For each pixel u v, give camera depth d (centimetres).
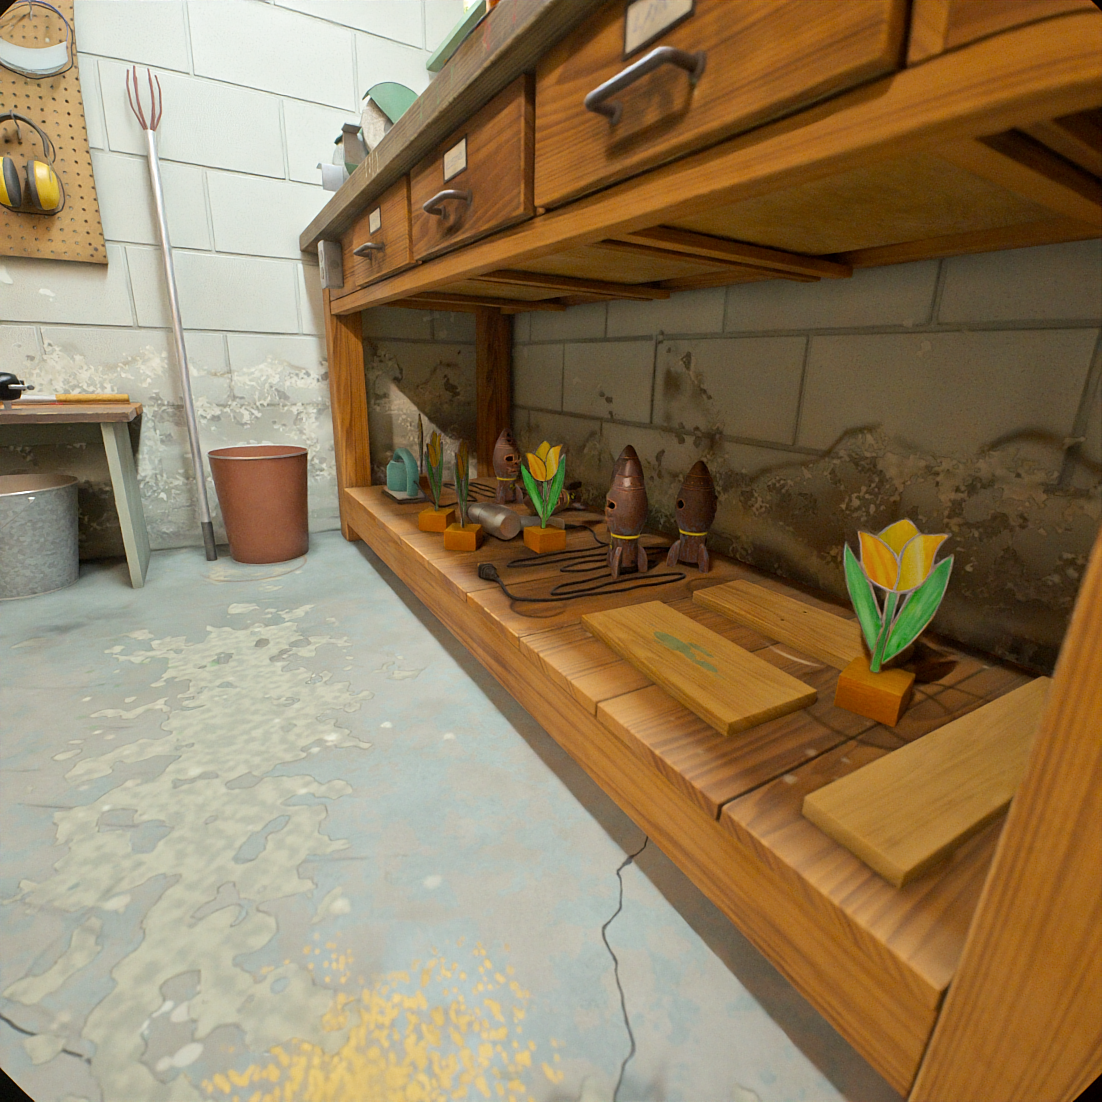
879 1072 39.9
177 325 145.9
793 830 47.8
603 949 54.9
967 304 78.6
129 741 82.7
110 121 136.3
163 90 139.7
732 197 43.8
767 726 62.1
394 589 142.6
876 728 62.1
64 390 145.2
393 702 94.9
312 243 151.3
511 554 117.1
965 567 83.0
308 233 149.4
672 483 134.4
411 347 187.3
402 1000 49.9
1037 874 29.7
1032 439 74.3
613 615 84.8
